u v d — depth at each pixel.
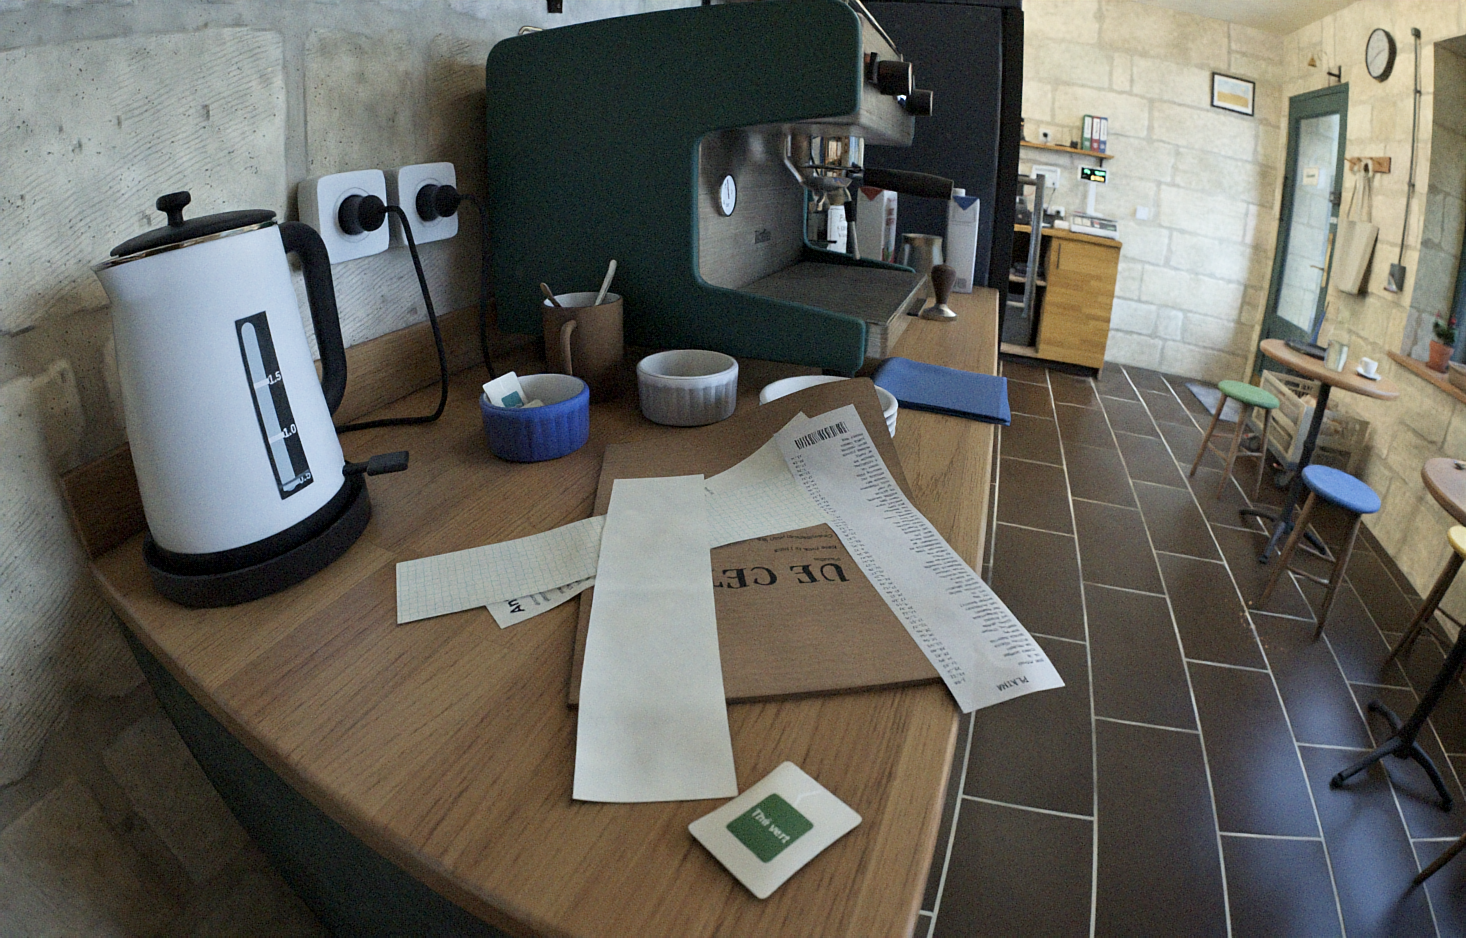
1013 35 1.101
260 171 0.442
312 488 0.358
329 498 0.376
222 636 0.292
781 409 0.504
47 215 0.269
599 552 0.382
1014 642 0.312
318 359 0.544
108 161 0.304
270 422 0.324
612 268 0.645
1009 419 0.602
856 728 0.269
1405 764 0.982
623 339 0.638
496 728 0.262
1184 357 4.012
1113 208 3.840
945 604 0.343
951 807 1.167
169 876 0.396
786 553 0.388
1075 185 3.891
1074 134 3.749
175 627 0.291
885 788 0.239
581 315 0.584
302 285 0.521
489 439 0.511
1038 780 1.207
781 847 0.209
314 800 0.233
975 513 0.442
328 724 0.250
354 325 0.592
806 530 0.410
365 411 0.602
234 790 0.382
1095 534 2.123
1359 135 2.105
